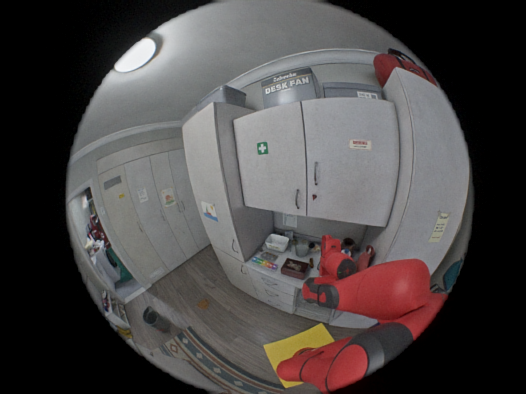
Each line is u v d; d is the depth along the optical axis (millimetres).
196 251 2200
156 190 1480
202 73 608
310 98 551
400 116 235
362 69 391
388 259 354
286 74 540
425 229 220
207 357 402
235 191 817
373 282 114
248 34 278
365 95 351
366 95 348
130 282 1006
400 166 328
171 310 917
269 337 793
